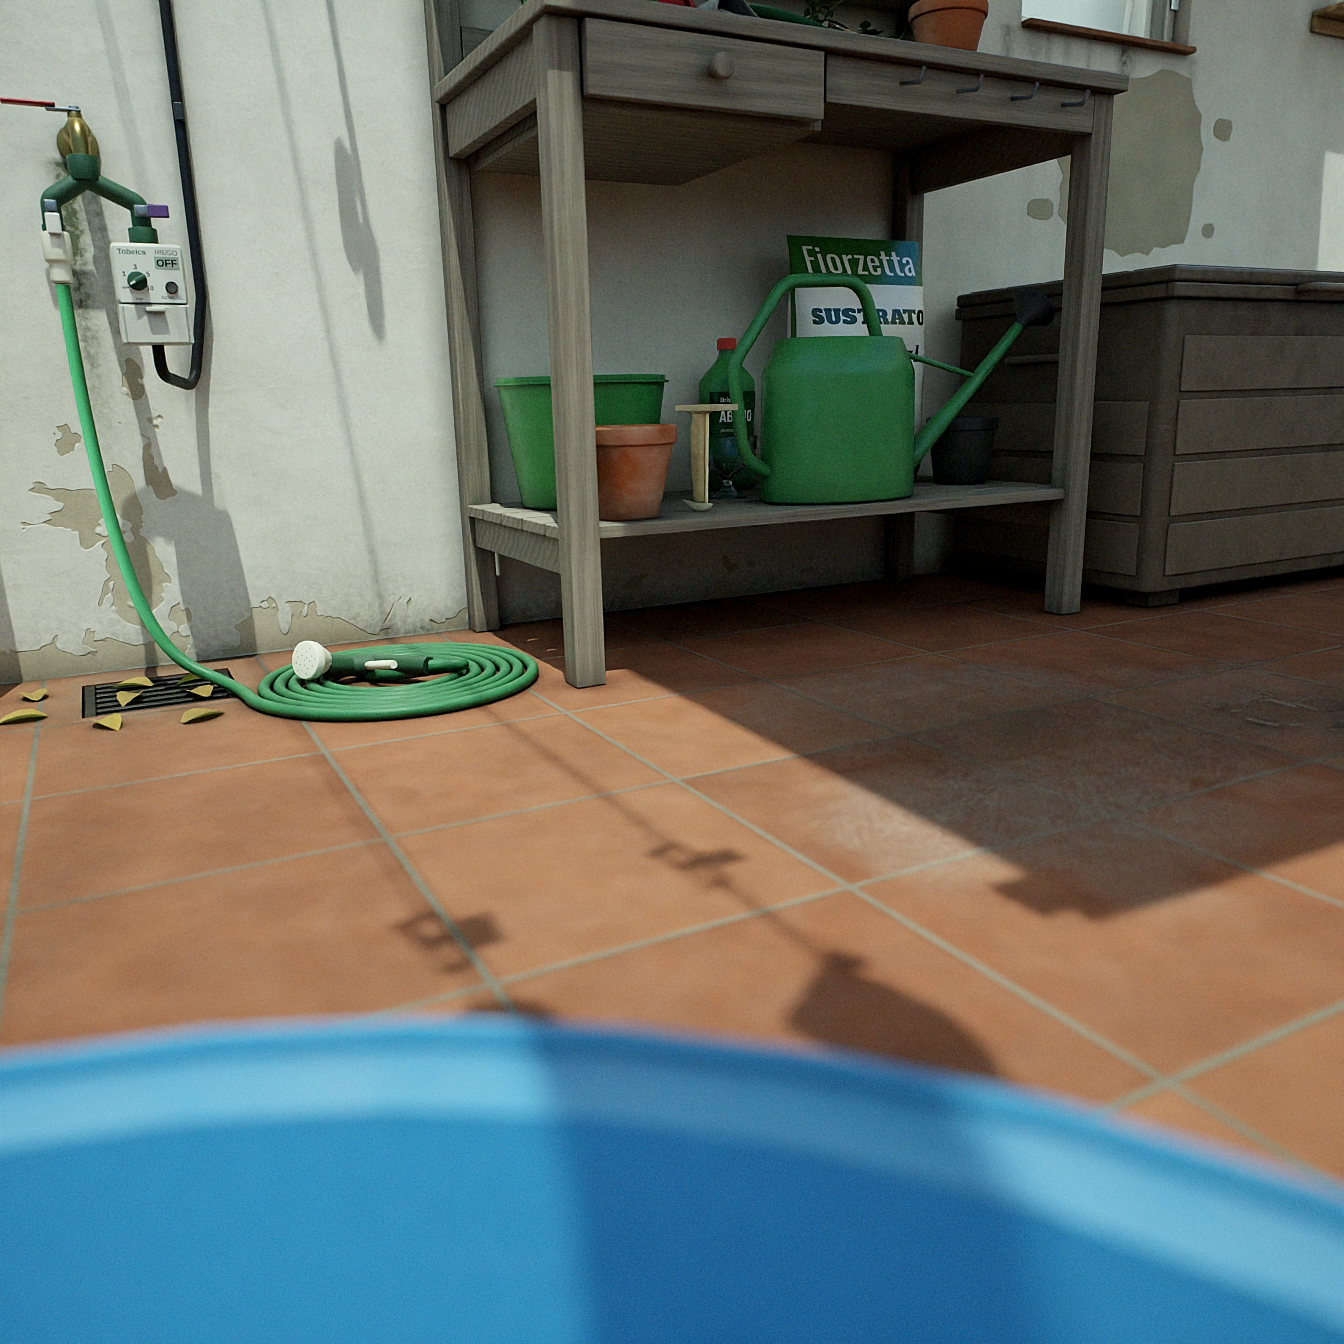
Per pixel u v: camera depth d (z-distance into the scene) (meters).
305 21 1.629
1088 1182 0.274
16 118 1.492
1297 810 1.015
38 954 0.805
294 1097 0.318
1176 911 0.826
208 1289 0.319
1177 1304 0.254
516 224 1.834
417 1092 0.319
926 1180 0.281
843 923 0.821
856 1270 0.292
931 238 2.228
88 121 1.530
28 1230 0.306
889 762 1.177
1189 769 1.131
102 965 0.787
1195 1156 0.270
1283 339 1.945
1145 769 1.135
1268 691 1.411
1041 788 1.088
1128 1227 0.261
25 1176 0.304
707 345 2.044
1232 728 1.263
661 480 1.540
